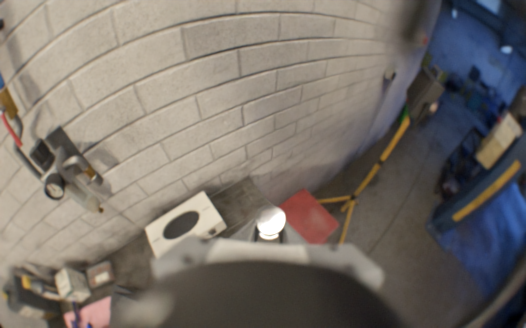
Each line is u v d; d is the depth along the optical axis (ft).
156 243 1.378
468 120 10.409
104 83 0.654
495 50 7.255
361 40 1.805
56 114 0.492
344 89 2.356
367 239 4.399
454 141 7.719
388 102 4.506
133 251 1.461
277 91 1.609
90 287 1.017
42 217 0.584
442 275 3.223
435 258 3.671
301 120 2.194
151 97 0.926
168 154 1.293
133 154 1.068
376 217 4.832
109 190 1.060
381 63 2.578
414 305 2.869
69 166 0.599
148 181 1.305
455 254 3.544
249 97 1.457
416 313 2.681
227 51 1.052
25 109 0.282
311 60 1.582
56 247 0.765
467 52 12.226
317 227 3.120
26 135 0.340
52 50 0.290
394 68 2.802
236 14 0.888
